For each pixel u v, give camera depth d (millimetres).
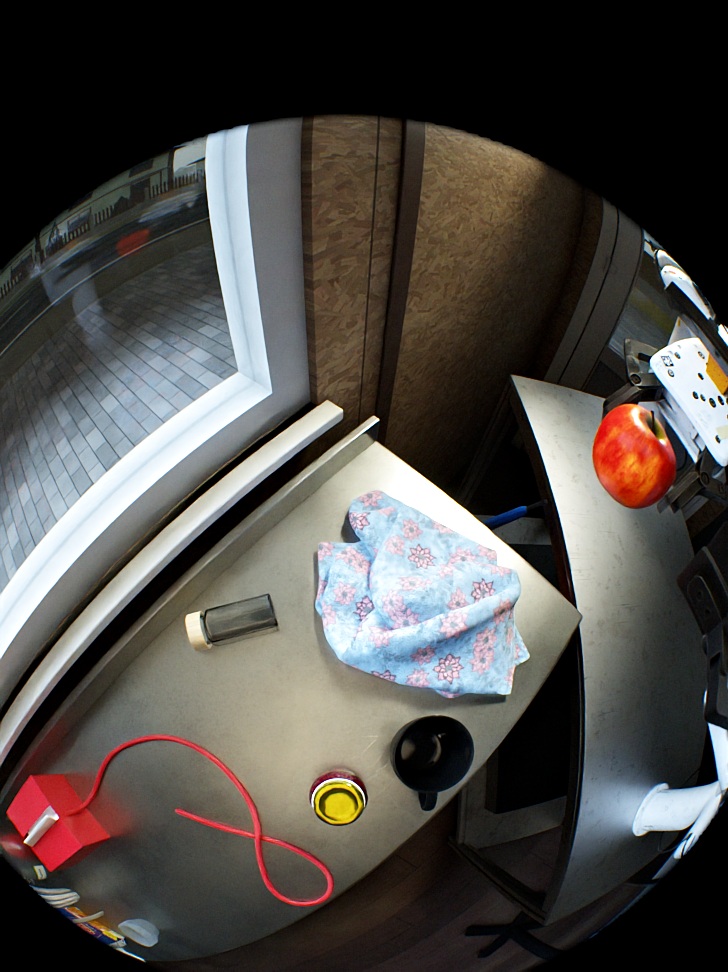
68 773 392
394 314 453
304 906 343
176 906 319
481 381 970
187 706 452
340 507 562
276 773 424
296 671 475
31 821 269
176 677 466
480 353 810
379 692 467
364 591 483
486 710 457
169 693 457
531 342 1079
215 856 370
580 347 1060
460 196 296
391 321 462
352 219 266
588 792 445
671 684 507
